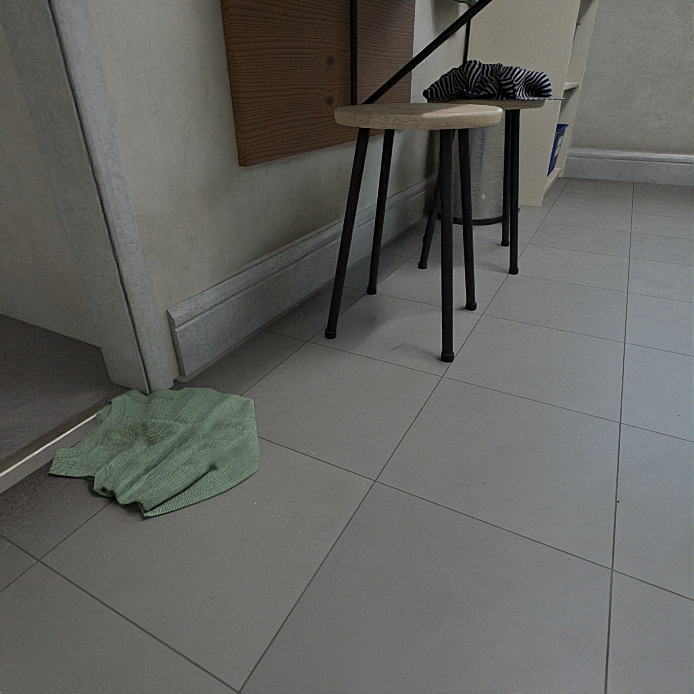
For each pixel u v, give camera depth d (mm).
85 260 777
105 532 611
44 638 497
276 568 565
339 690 452
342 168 1303
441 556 577
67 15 592
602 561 569
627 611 516
